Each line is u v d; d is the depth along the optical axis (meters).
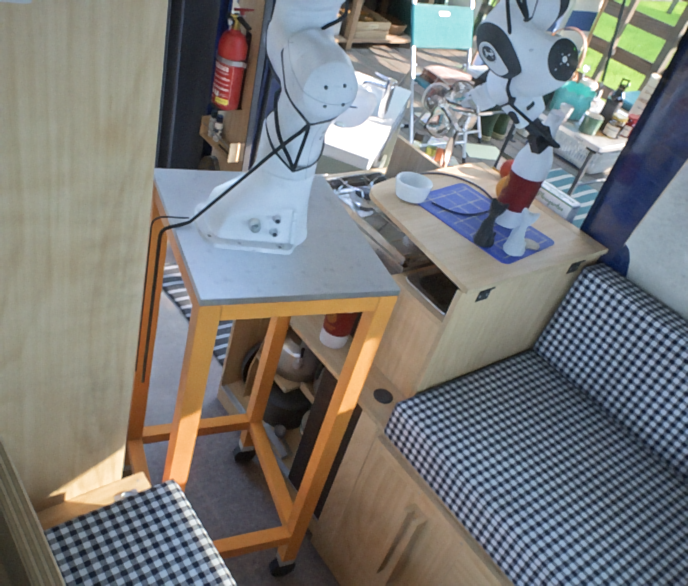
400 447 1.572
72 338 1.055
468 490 1.426
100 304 1.043
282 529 1.799
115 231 0.974
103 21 0.786
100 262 0.993
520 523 1.375
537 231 1.690
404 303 1.663
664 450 1.605
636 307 1.592
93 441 1.240
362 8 5.993
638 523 1.452
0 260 0.900
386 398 1.708
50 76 0.790
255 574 1.914
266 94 2.745
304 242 1.354
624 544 1.399
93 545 1.128
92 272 0.996
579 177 3.365
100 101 0.841
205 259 1.231
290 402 2.199
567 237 1.708
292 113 1.143
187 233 1.280
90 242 0.961
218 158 3.098
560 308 1.741
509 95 1.293
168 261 2.905
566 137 4.835
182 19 2.611
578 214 4.250
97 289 1.021
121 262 1.015
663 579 1.357
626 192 1.649
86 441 1.228
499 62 1.236
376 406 1.687
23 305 0.965
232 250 1.273
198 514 2.013
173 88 2.771
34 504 1.256
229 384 2.348
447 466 1.460
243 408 2.269
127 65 0.833
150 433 1.935
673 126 1.523
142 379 1.513
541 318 1.773
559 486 1.478
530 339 1.823
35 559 0.240
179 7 2.593
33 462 1.183
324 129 1.193
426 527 1.590
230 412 2.316
